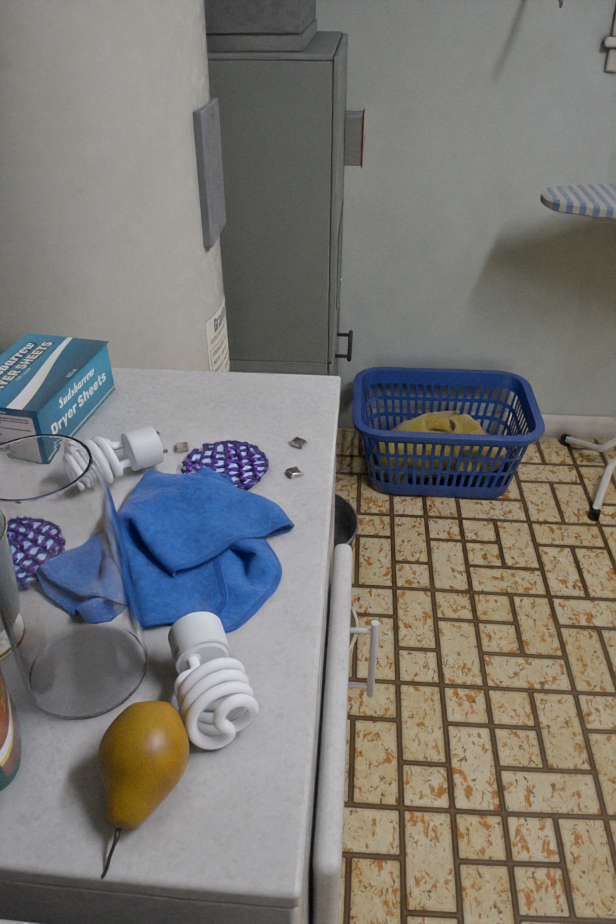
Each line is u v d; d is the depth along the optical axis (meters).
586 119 1.956
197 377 1.011
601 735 1.586
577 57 1.868
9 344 1.056
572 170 2.038
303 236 1.570
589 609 1.889
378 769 1.522
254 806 0.508
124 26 0.881
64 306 1.029
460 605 1.898
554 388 2.444
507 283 2.244
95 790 0.517
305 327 1.694
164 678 0.597
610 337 2.324
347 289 2.290
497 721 1.616
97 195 0.964
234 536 0.698
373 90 1.955
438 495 2.257
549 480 2.342
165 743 0.486
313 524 0.754
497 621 1.854
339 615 0.930
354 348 2.407
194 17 0.985
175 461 0.846
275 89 1.405
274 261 1.607
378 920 1.277
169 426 0.908
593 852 1.373
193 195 1.084
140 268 1.050
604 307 2.267
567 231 2.139
